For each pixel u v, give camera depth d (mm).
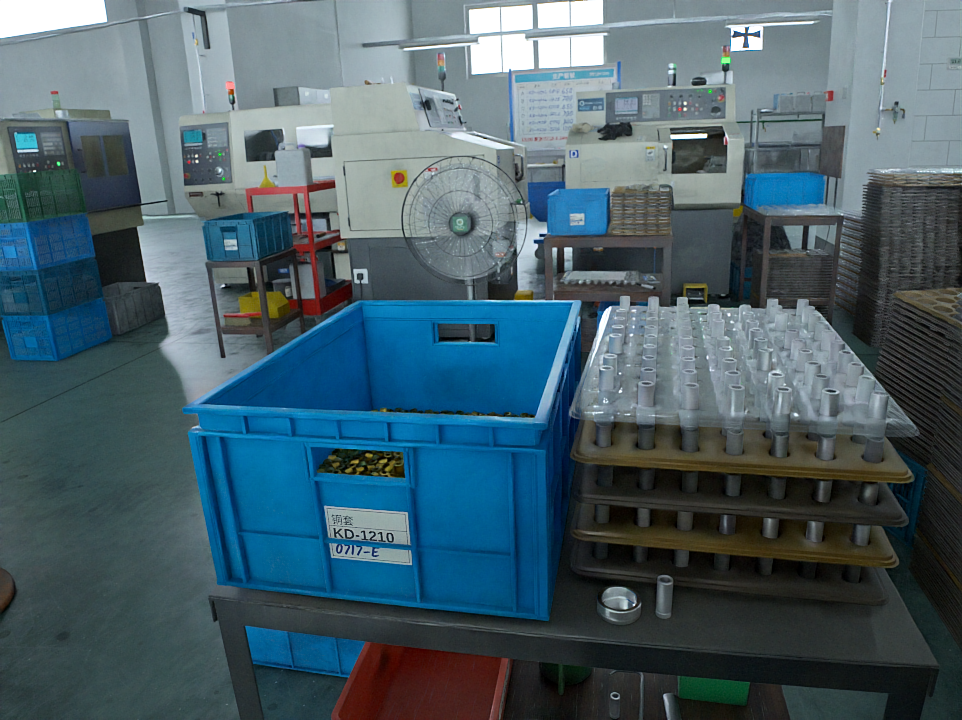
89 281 4148
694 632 580
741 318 856
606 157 4369
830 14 8749
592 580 659
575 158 4411
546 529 563
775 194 3997
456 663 1085
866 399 587
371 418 566
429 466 578
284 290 4198
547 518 561
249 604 653
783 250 3976
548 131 8314
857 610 592
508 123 12421
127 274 5172
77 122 4530
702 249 4492
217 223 3581
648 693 1008
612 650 580
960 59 5075
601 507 642
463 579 606
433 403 1017
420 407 1024
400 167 3571
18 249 3730
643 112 4625
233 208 5466
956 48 5079
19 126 4090
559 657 594
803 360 666
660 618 600
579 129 4565
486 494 574
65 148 4469
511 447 550
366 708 944
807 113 8777
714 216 4413
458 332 3816
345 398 941
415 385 1015
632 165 4350
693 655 565
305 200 3927
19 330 3899
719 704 979
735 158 4206
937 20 5051
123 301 4460
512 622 606
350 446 580
